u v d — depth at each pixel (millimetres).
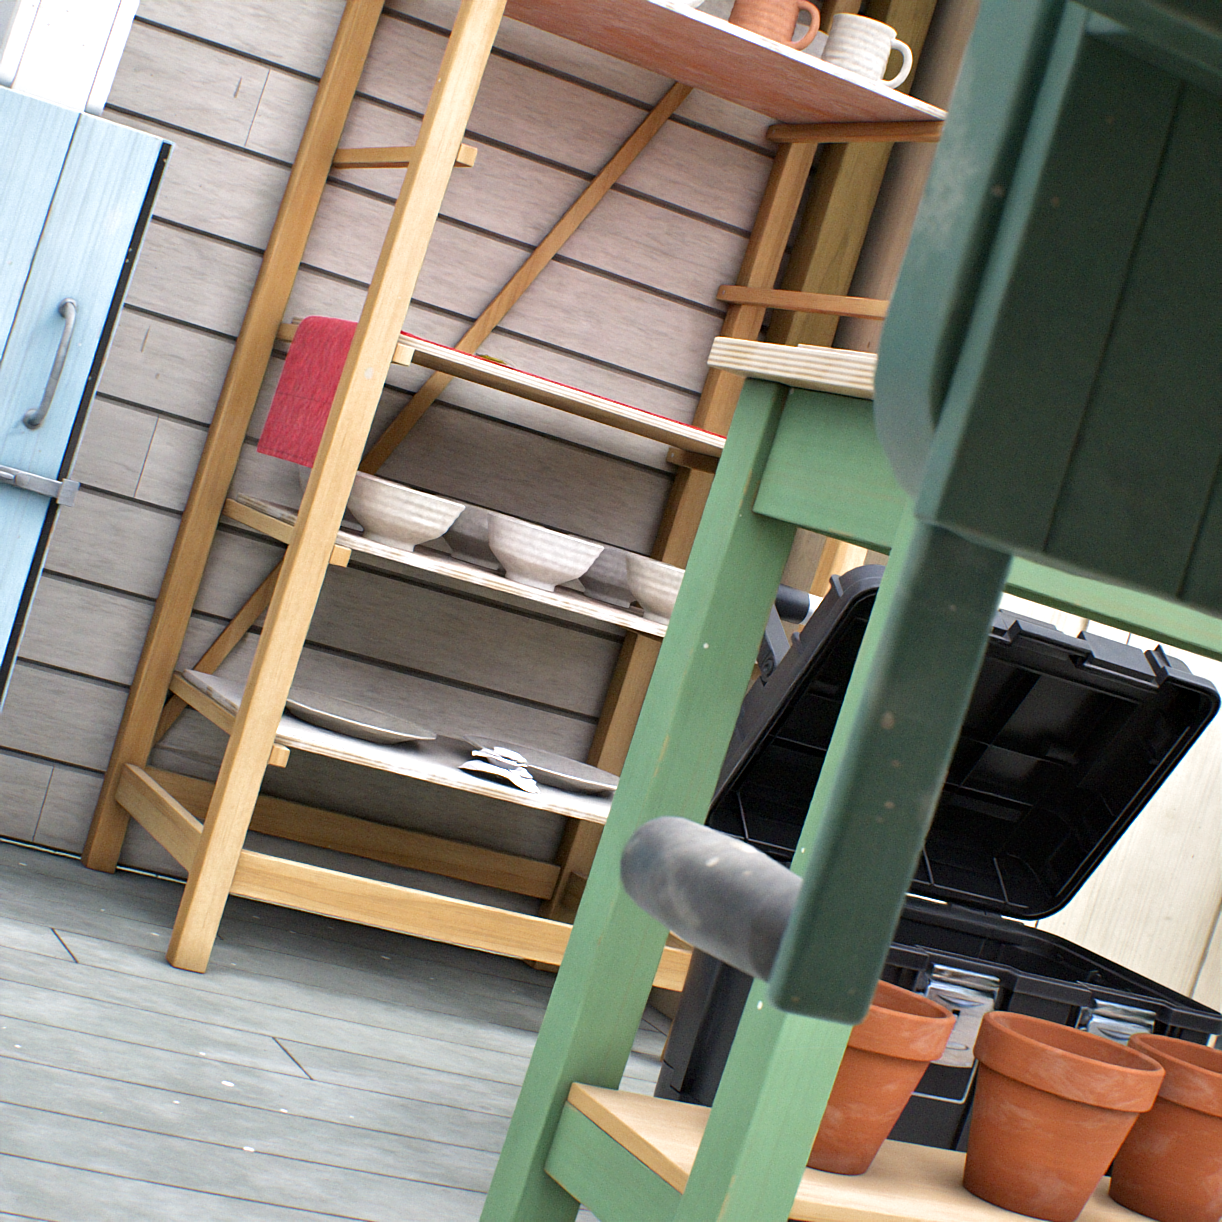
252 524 3208
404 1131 2512
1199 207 579
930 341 575
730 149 3586
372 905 3012
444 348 2963
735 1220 1712
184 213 3296
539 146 3474
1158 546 588
